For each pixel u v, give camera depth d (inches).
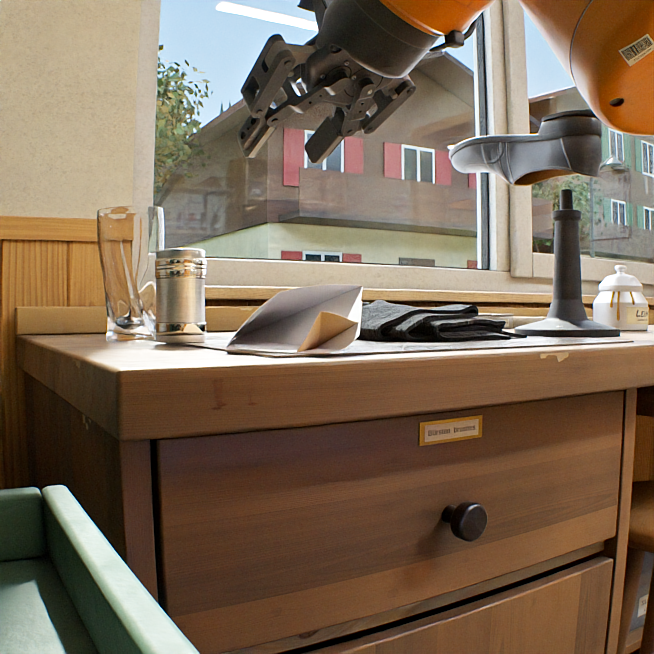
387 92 20.88
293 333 24.01
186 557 18.32
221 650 18.92
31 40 36.59
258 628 19.55
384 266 53.18
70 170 38.34
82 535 10.20
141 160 42.76
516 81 59.39
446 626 23.57
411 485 22.41
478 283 58.48
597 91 11.20
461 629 23.98
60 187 38.08
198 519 18.49
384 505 21.85
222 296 42.60
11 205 36.62
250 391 17.51
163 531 17.96
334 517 20.85
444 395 20.96
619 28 10.14
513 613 25.45
